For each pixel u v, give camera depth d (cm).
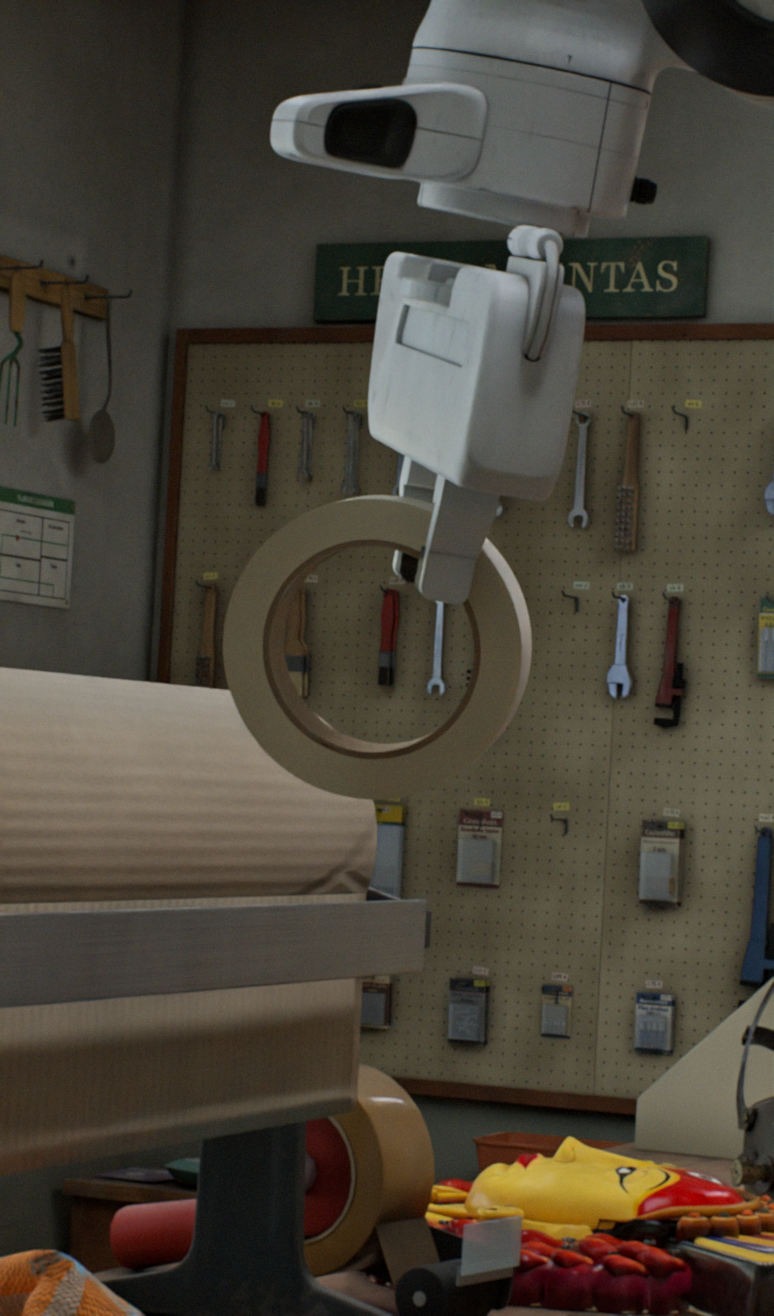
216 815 142.2
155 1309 163.9
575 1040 612.0
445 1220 182.3
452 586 116.5
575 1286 174.0
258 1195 161.9
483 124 113.1
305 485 641.2
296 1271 160.8
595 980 611.0
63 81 616.6
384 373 125.8
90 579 632.7
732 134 612.4
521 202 114.6
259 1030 147.4
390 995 627.6
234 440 648.2
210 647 644.9
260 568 119.5
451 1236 170.7
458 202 115.1
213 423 645.0
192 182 658.7
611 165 114.7
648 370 613.3
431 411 115.2
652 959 606.7
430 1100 626.7
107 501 637.8
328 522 118.8
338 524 118.7
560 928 614.4
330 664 636.9
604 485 615.7
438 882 625.1
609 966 610.0
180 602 651.1
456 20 114.0
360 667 634.2
